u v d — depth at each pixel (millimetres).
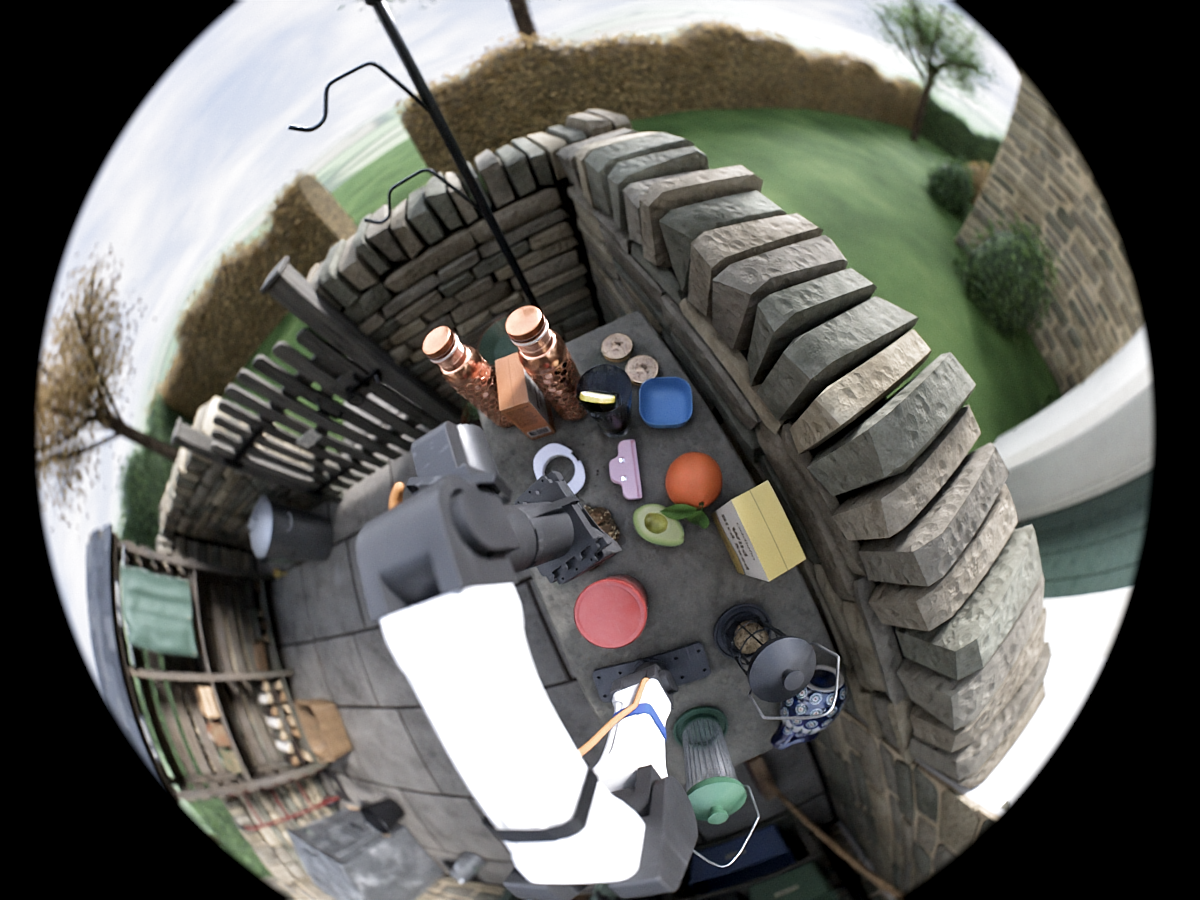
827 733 545
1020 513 505
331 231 2660
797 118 2708
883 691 280
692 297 516
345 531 1577
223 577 1210
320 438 1165
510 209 848
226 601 1146
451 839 674
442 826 729
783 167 2059
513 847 57
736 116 2781
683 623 475
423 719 1078
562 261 1115
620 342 682
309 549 1376
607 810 84
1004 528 165
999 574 143
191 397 2626
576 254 1115
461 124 2380
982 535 179
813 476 404
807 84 2448
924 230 1520
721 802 177
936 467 234
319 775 836
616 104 2765
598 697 447
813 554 470
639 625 383
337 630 1339
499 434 678
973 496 189
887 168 1973
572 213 967
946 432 241
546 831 60
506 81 2074
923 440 229
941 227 1503
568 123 758
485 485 233
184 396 2487
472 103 2194
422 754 983
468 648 107
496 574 150
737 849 443
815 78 2293
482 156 737
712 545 515
